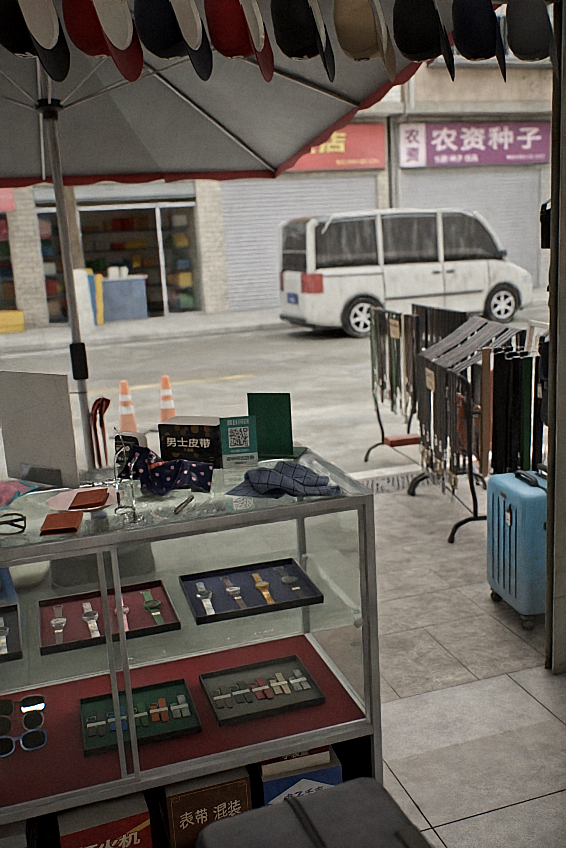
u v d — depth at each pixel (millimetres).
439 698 2789
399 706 2755
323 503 1842
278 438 2195
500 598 3483
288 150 5106
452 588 3639
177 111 4755
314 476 1971
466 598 3532
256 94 4316
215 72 4162
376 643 1954
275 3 1959
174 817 2024
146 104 4625
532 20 2129
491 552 3403
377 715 1994
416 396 4959
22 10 1776
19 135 4696
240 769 2095
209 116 4862
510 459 3544
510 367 3612
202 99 4596
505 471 3732
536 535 3119
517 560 3185
